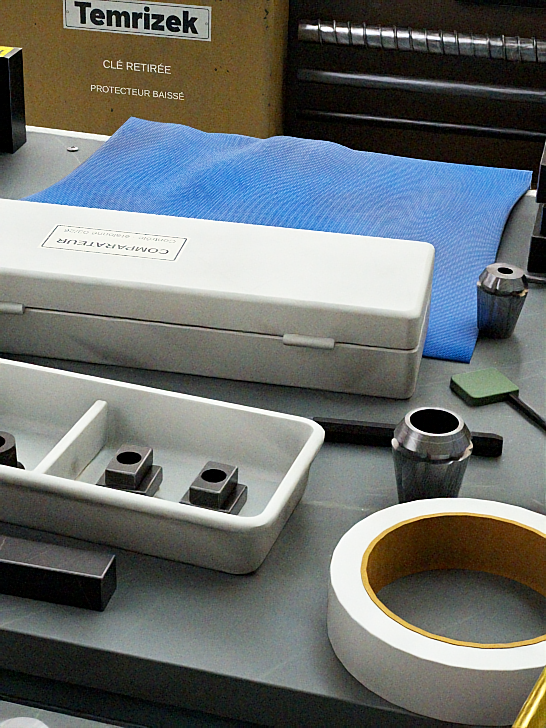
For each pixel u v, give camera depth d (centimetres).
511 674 49.5
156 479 61.6
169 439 64.6
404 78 201.0
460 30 201.2
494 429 68.2
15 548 56.0
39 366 65.8
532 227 89.6
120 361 72.0
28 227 75.2
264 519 55.9
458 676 49.7
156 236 74.7
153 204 89.6
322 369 70.2
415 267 72.4
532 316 78.8
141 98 200.4
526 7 197.2
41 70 201.4
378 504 62.4
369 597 52.7
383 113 208.6
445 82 200.1
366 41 198.6
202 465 64.1
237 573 57.5
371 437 66.1
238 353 70.6
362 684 52.3
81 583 54.9
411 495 61.1
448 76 204.4
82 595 55.2
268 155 95.9
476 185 93.4
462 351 74.5
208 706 53.4
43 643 54.2
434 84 200.2
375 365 69.5
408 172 95.2
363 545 55.5
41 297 71.2
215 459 64.1
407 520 56.9
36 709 52.7
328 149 96.5
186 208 89.1
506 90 198.7
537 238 82.8
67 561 55.4
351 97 208.5
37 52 200.4
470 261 84.1
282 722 52.7
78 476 63.1
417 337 68.9
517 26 199.4
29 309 71.6
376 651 51.0
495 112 205.3
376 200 91.7
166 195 90.5
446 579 57.9
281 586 57.2
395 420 68.7
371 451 66.2
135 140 98.1
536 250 83.2
